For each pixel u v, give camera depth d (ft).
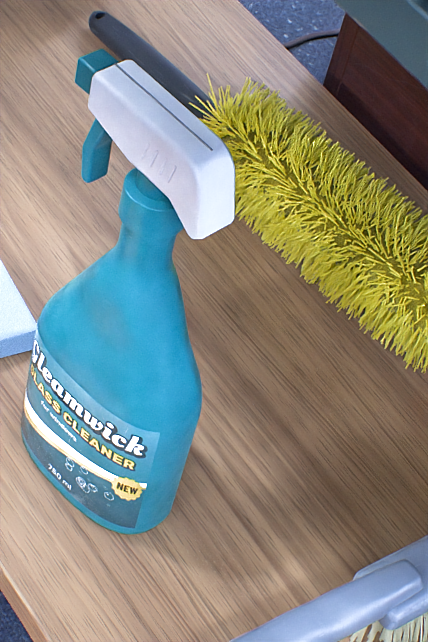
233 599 2.613
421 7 0.991
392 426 2.972
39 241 3.138
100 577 2.590
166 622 2.553
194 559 2.656
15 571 2.564
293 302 3.162
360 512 2.805
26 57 3.565
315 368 3.041
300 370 3.029
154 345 2.348
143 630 2.533
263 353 3.041
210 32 3.787
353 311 3.082
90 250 3.149
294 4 5.302
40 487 2.698
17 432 2.775
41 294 3.032
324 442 2.908
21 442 2.760
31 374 2.604
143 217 2.194
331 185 3.137
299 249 3.232
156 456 2.473
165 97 2.145
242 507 2.758
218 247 3.235
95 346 2.406
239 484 2.794
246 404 2.936
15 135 3.359
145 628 2.537
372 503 2.825
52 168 3.306
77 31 3.678
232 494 2.774
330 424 2.943
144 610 2.561
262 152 3.223
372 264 2.971
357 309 3.113
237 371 2.992
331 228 3.051
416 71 1.012
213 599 2.605
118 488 2.549
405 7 1.000
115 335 2.364
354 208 3.085
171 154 2.094
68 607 2.535
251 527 2.730
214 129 3.275
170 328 2.352
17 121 3.394
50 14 3.705
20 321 2.873
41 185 3.260
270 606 2.618
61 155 3.342
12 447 2.748
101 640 2.503
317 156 3.166
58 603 2.537
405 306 2.955
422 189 3.515
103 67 2.173
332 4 5.352
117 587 2.583
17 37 3.613
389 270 2.982
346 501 2.816
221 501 2.758
